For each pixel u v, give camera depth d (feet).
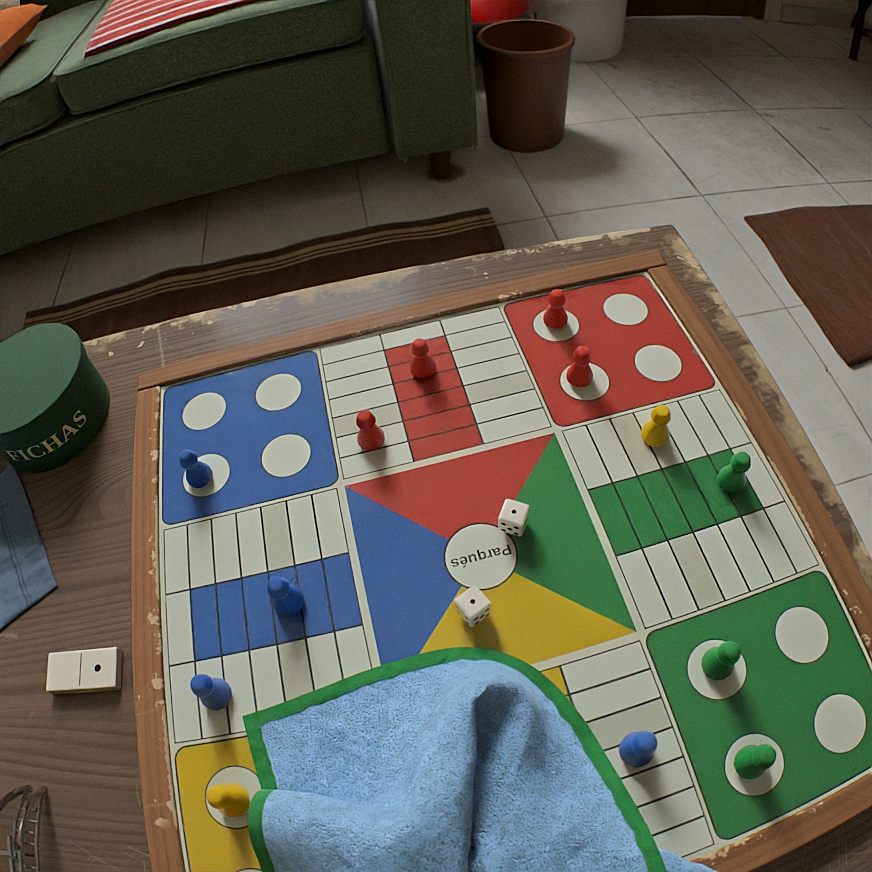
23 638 1.143
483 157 4.382
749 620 1.010
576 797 0.852
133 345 1.601
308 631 1.082
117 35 3.103
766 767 0.800
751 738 0.894
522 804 0.820
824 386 2.973
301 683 1.028
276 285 3.737
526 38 4.174
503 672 0.934
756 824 0.812
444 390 1.363
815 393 2.954
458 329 1.462
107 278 4.026
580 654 1.015
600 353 1.383
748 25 5.799
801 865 0.781
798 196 3.899
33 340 1.407
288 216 4.180
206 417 1.383
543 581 1.097
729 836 0.809
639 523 1.141
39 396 1.293
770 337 3.191
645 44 5.455
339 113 3.663
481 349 1.421
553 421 1.291
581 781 0.873
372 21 3.493
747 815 0.823
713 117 4.557
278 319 1.596
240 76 3.349
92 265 4.142
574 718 0.940
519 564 1.120
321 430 1.332
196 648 1.077
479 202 4.063
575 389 1.332
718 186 4.000
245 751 0.965
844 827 0.802
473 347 1.426
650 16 5.927
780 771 0.854
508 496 1.201
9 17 3.166
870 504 2.570
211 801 0.838
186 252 4.077
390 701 0.984
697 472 1.189
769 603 1.022
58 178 3.555
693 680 0.965
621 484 1.192
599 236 1.672
